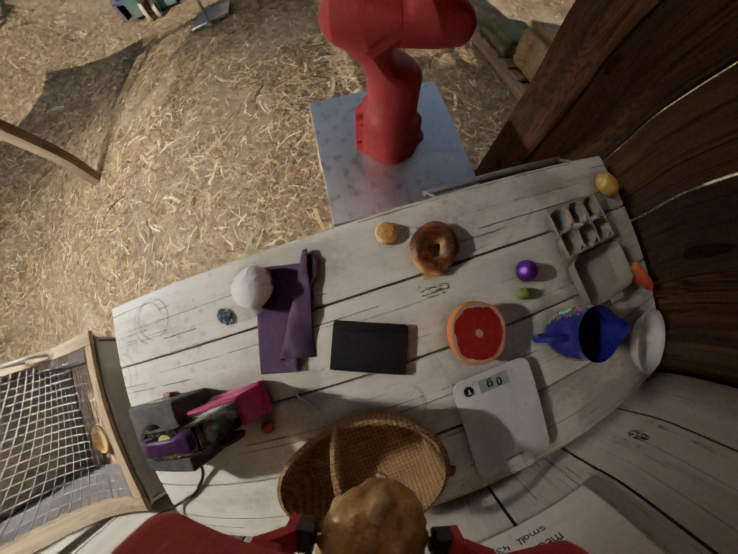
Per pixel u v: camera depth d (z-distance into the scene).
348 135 0.653
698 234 0.336
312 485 0.401
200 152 1.537
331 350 0.454
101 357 0.504
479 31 1.545
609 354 0.339
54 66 1.980
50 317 1.360
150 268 1.401
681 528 0.192
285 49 1.691
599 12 0.360
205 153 1.533
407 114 0.493
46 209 1.567
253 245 1.407
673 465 0.231
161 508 0.503
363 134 0.580
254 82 1.636
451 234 0.468
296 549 0.095
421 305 0.477
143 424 0.339
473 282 0.482
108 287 1.388
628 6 0.329
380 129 0.538
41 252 1.479
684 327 0.399
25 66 1.976
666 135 0.339
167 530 0.058
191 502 0.408
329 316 0.477
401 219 0.507
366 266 0.492
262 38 1.745
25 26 2.102
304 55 1.673
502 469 0.400
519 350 0.457
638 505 0.209
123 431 0.479
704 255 0.334
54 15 2.152
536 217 0.502
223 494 0.416
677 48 0.300
